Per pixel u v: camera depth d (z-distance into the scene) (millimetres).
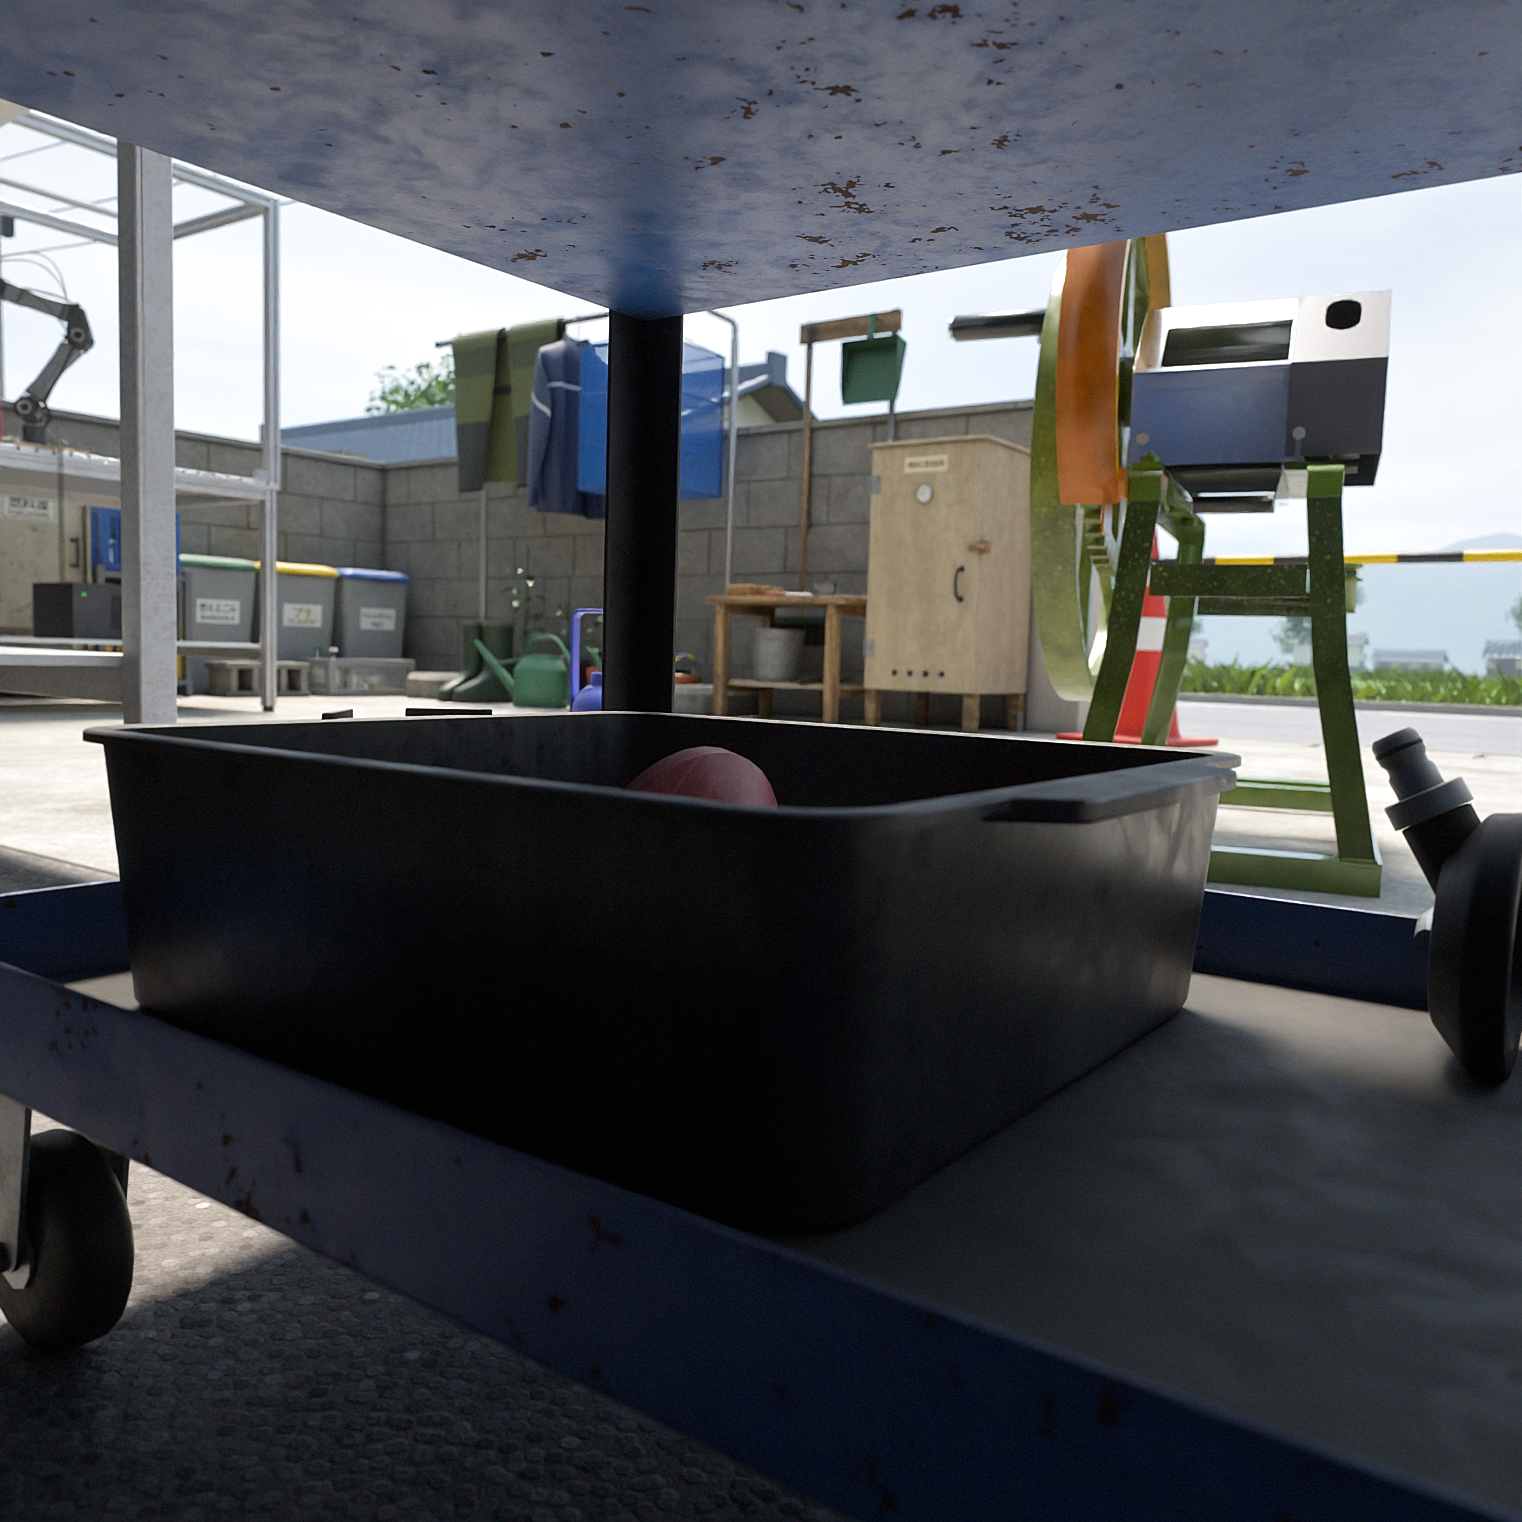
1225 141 448
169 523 1252
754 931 272
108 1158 451
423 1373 434
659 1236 219
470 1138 248
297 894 371
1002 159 471
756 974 274
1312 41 375
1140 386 1549
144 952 430
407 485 6520
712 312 4886
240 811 384
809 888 268
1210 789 386
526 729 607
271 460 4275
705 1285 213
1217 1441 163
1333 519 1425
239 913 391
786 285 640
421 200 533
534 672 5174
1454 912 400
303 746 509
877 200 517
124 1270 427
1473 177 473
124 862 430
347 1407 413
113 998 459
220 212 4355
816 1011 273
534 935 313
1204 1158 340
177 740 394
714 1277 212
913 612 4278
